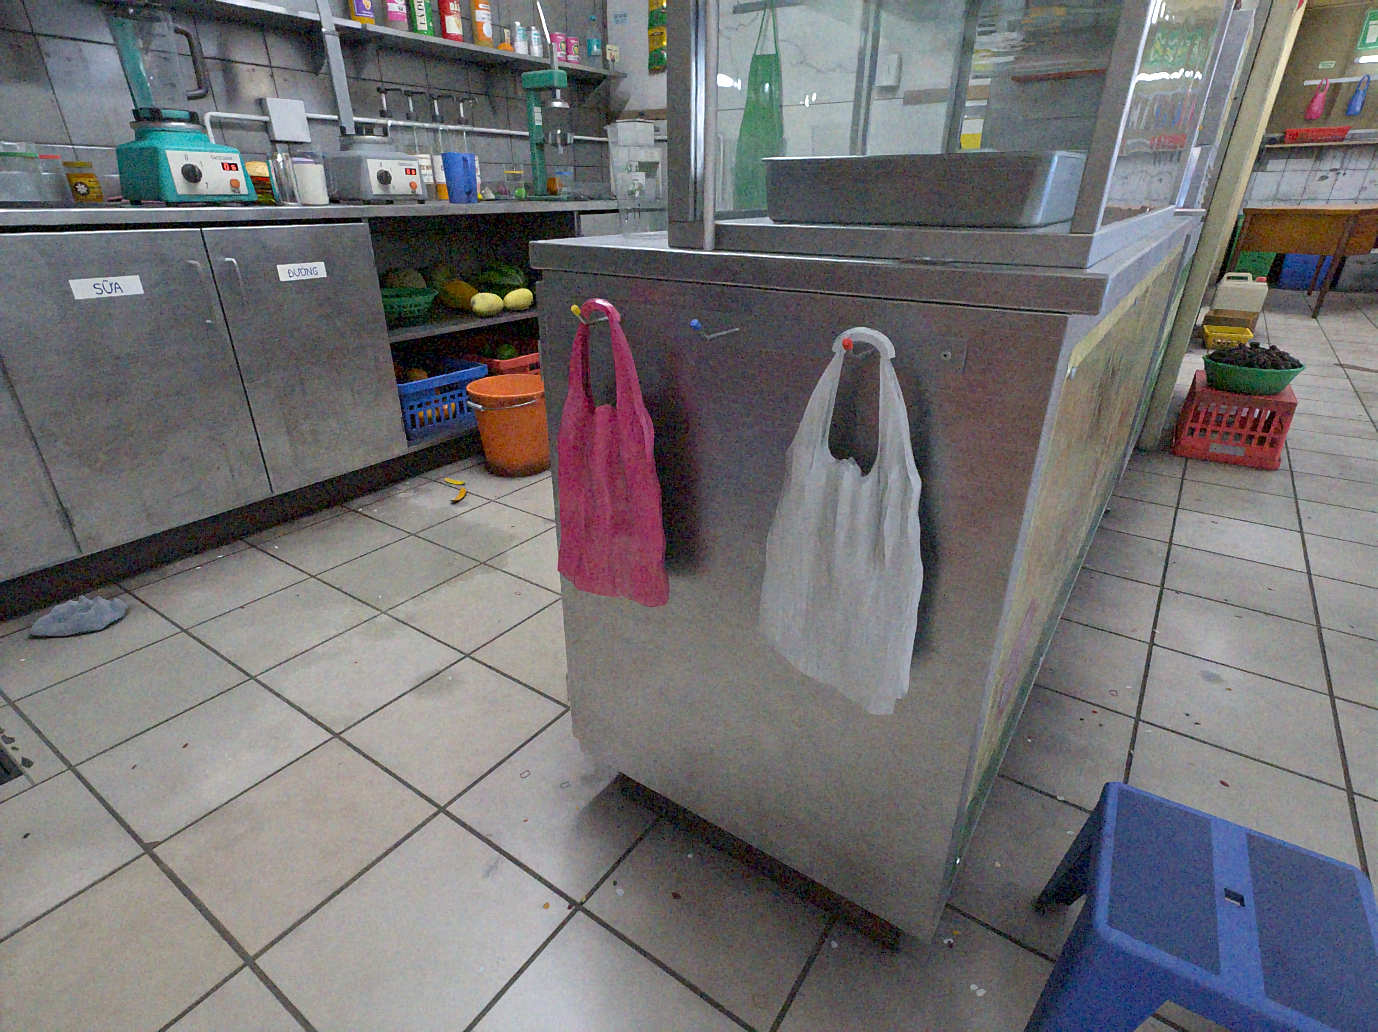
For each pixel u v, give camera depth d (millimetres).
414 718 1360
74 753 1282
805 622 734
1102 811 841
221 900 1019
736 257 685
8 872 1065
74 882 1049
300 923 988
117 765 1255
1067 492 897
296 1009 887
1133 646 1578
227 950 954
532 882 1041
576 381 799
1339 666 1518
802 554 699
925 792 778
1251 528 2120
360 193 2142
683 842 1104
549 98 3254
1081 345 641
